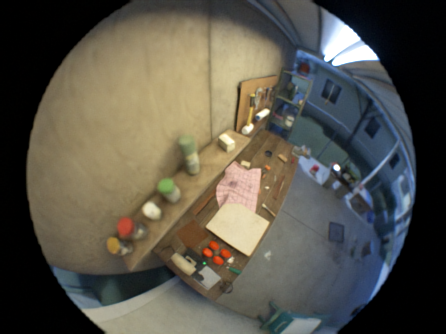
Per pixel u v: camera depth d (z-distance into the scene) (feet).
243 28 0.911
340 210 5.742
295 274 3.994
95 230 0.871
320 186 6.858
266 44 1.570
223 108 2.029
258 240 2.533
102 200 0.914
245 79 1.971
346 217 5.375
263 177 3.653
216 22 0.634
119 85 0.560
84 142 0.528
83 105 0.366
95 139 0.625
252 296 3.573
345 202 6.045
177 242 2.631
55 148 0.237
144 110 0.933
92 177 0.724
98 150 0.698
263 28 1.086
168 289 2.573
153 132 1.183
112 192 1.022
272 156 4.256
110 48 0.228
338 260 3.802
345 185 5.312
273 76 2.770
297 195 6.508
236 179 3.404
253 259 4.677
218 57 1.151
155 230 1.400
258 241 2.521
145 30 0.313
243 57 1.470
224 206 3.001
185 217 3.008
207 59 1.066
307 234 5.162
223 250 2.468
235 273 2.253
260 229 2.681
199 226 2.891
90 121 0.503
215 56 1.106
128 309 0.701
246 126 2.856
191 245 2.613
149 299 1.488
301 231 5.296
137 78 0.655
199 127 1.818
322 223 5.412
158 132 1.243
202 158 2.092
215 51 1.039
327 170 6.925
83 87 0.271
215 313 2.441
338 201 6.143
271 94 3.385
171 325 0.974
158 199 1.653
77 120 0.377
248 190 3.408
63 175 0.383
